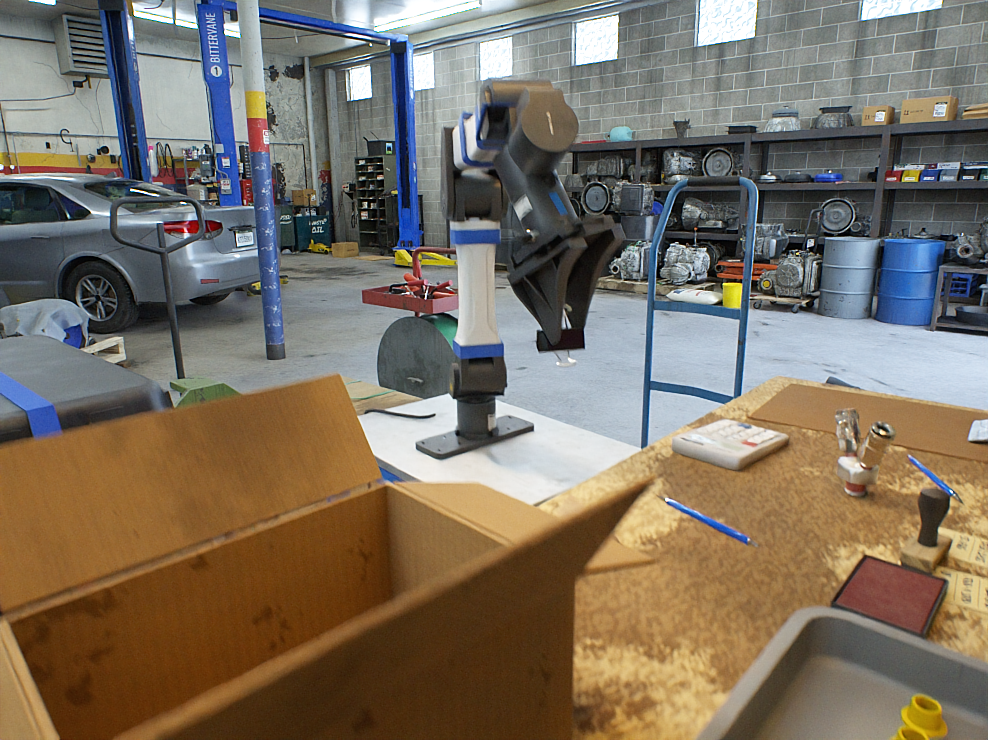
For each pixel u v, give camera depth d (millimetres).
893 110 7656
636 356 5173
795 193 8715
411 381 3023
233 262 6429
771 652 463
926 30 7477
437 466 987
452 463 997
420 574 487
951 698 458
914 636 477
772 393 1172
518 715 361
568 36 10488
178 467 424
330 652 207
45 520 373
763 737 436
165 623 401
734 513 745
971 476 831
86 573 373
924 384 4355
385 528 505
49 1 9668
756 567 639
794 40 8379
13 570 356
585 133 10618
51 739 268
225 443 447
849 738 436
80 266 6132
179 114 12645
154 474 414
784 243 8097
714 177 2139
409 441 1087
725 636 542
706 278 8076
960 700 455
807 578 620
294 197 14389
